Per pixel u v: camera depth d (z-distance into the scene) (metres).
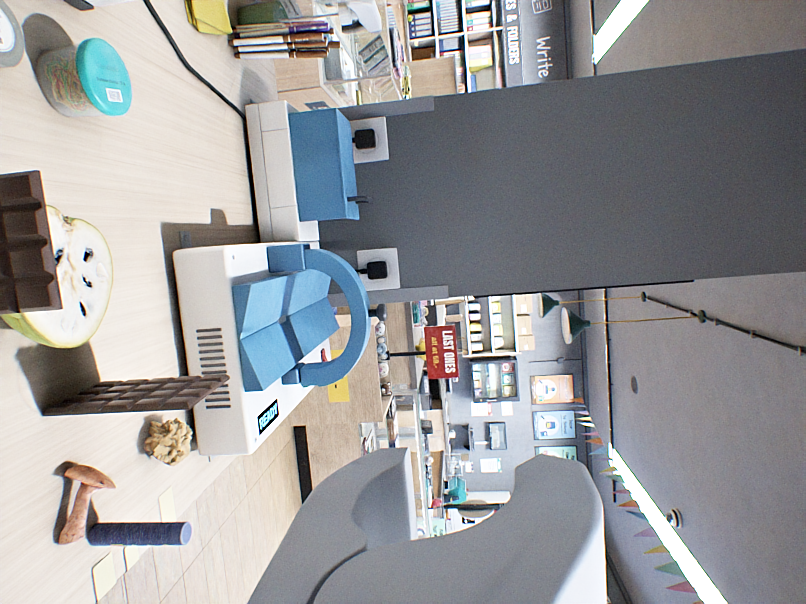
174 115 0.616
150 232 0.550
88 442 0.438
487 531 0.132
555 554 0.121
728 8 3.180
